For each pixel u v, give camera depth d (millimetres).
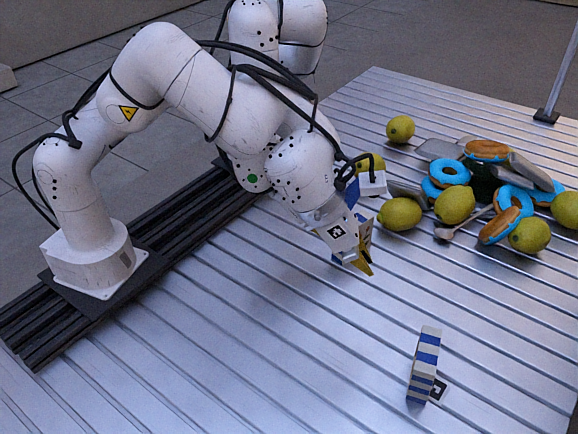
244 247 995
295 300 885
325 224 654
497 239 929
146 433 713
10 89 3295
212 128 582
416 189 971
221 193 1090
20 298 862
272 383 758
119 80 580
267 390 749
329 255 972
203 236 1005
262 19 717
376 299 883
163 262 916
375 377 763
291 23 799
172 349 810
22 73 3496
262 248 997
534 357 784
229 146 591
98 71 3496
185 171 2499
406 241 1007
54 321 845
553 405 724
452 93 1508
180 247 955
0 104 3127
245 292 902
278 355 797
